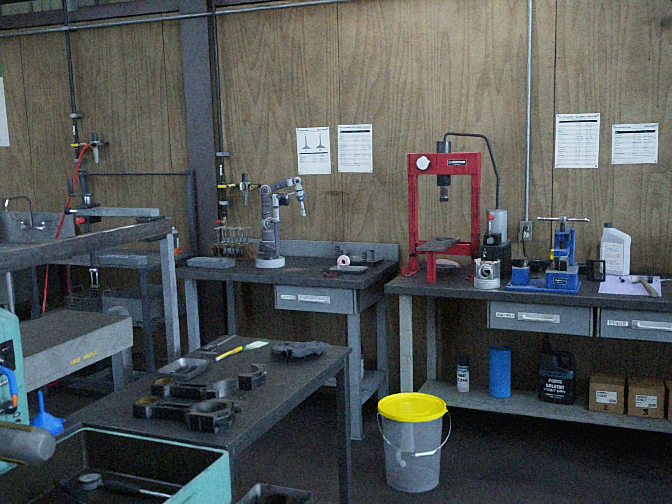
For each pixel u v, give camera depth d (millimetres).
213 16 4471
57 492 1738
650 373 3882
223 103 4616
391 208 4295
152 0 4917
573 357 3801
